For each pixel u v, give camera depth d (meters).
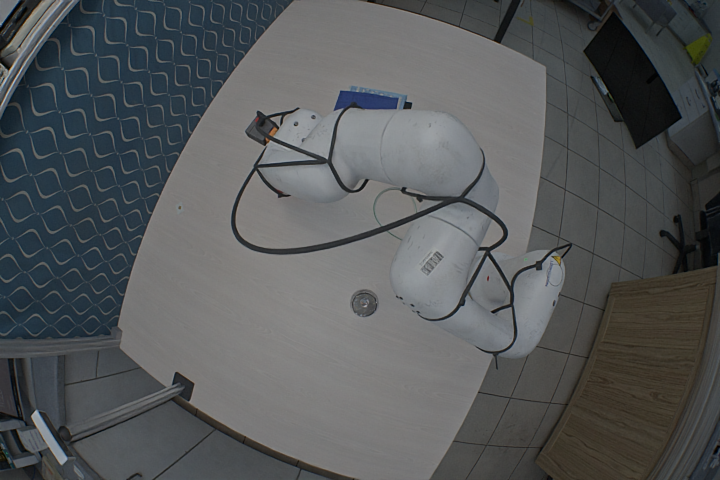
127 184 0.537
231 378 0.568
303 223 0.656
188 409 1.139
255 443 1.110
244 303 0.613
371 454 0.525
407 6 1.772
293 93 0.741
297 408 0.555
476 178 0.256
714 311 0.402
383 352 0.589
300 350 0.590
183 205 0.667
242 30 0.704
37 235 0.291
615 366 0.891
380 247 0.644
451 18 1.747
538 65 0.786
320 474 1.071
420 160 0.240
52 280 0.341
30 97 0.197
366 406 0.558
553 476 0.771
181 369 0.567
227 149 0.702
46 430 0.120
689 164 1.451
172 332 0.590
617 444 0.571
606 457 0.575
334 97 0.736
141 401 0.383
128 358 0.728
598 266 1.320
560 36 1.778
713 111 0.809
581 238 1.361
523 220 0.657
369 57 0.772
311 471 1.076
